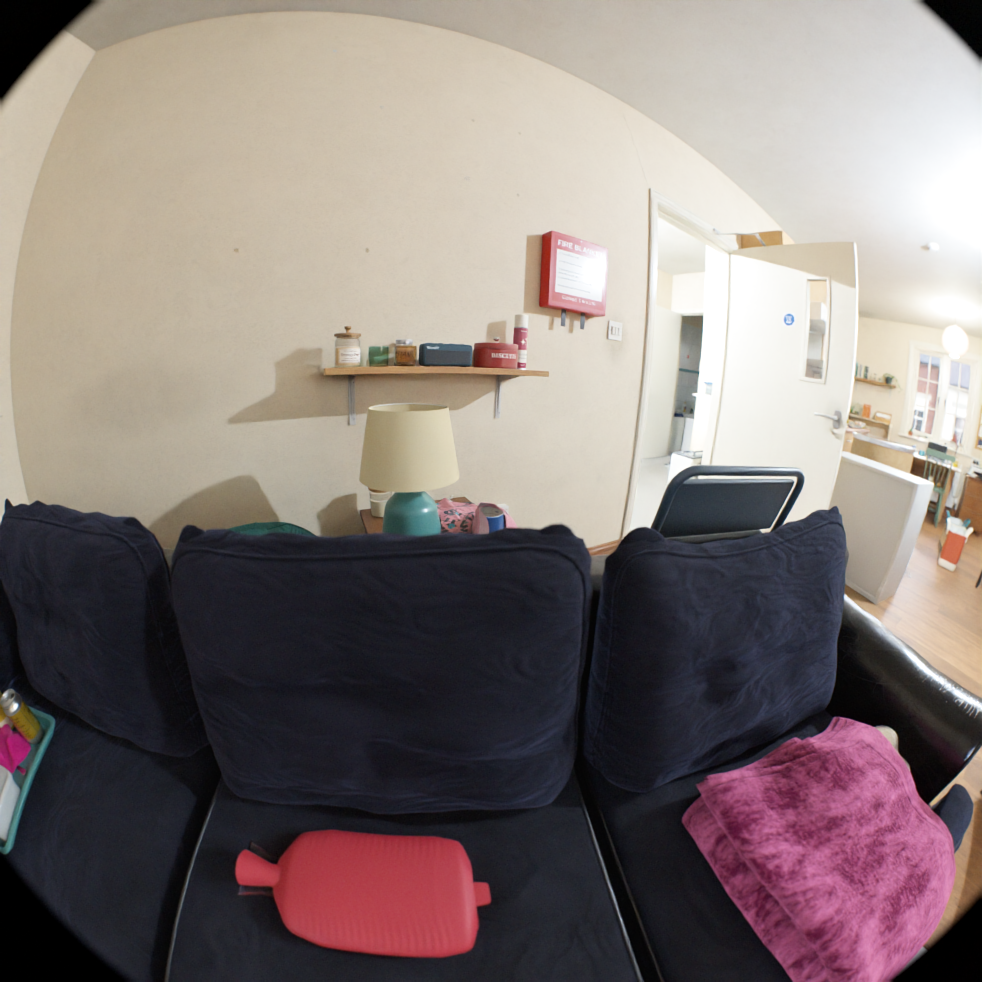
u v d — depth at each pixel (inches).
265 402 38.90
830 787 11.26
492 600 17.22
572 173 48.29
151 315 28.14
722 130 47.75
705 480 26.70
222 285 31.94
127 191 19.93
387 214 38.76
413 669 15.96
